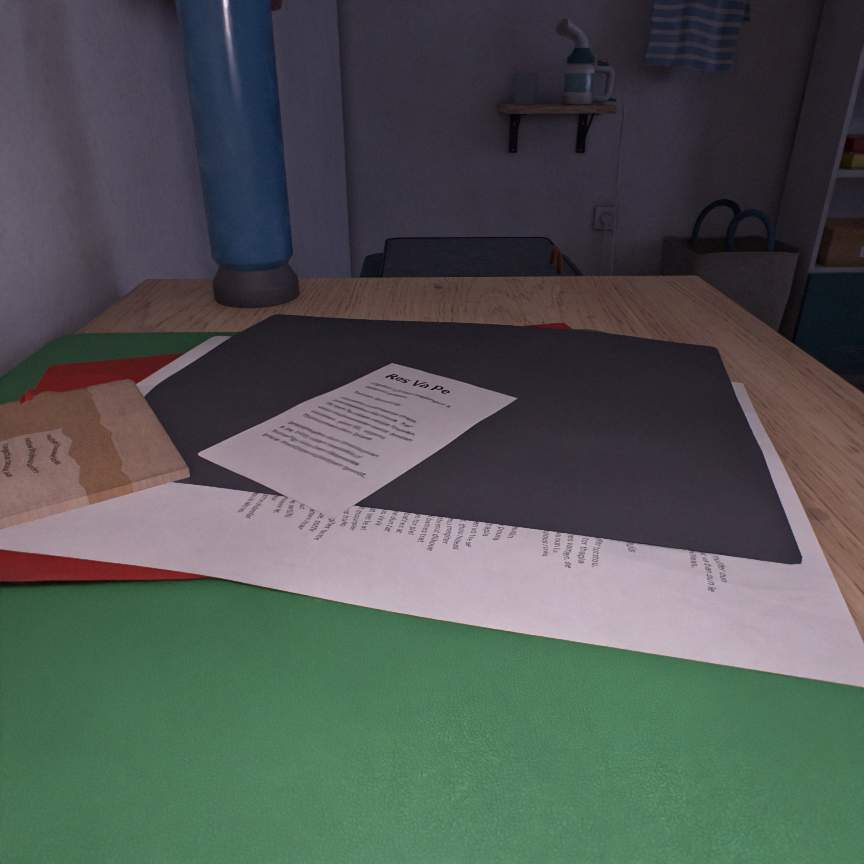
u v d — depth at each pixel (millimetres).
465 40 2226
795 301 2368
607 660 186
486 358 379
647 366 371
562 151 2382
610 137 2366
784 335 2441
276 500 254
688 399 334
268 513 246
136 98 590
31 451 279
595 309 476
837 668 183
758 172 2428
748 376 370
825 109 2183
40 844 141
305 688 177
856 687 178
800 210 2331
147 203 612
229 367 368
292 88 1352
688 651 188
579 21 2210
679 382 354
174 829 144
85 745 162
